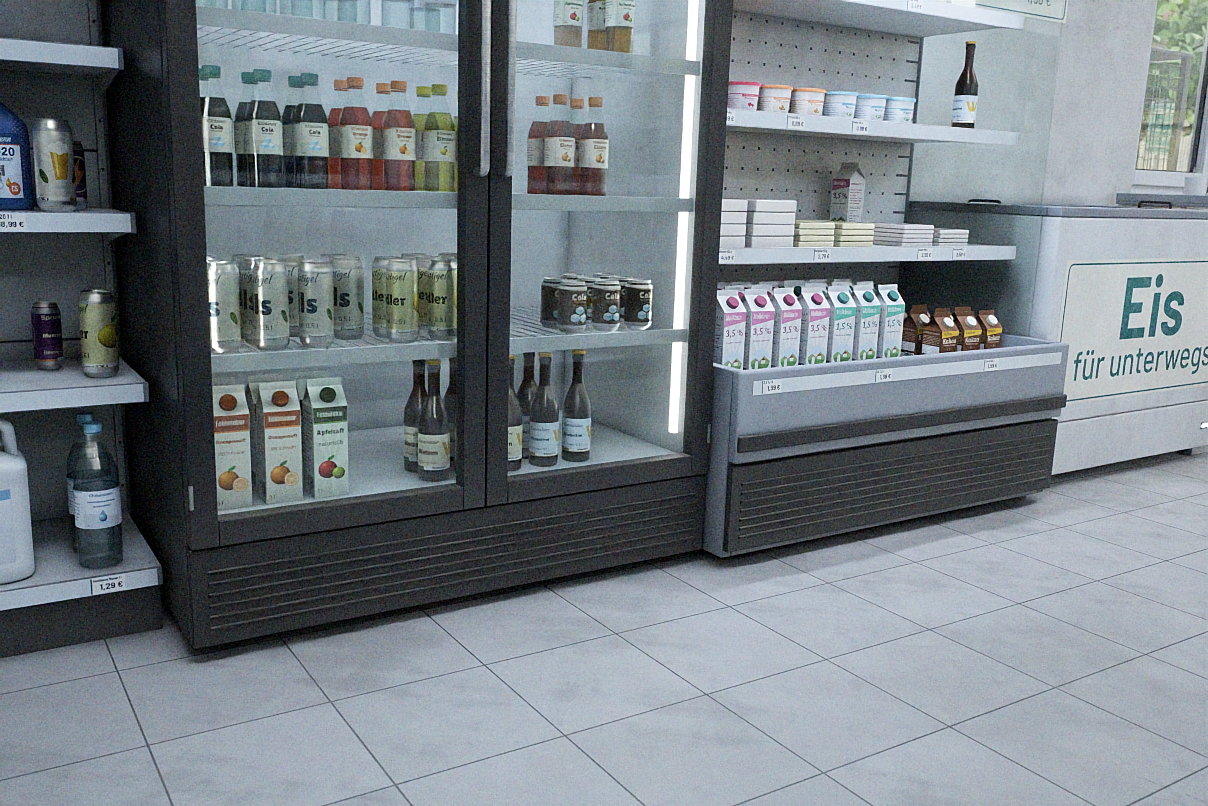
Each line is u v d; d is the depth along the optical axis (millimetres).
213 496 1921
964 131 3011
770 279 3276
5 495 1944
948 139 2982
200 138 1794
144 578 2063
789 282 2915
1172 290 3494
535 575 2344
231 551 1966
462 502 2201
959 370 2846
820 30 3195
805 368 2541
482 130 2027
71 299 2277
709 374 2492
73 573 2033
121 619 2085
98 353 2061
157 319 1996
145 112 1927
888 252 2896
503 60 2063
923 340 3052
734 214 2635
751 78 3090
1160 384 3563
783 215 2717
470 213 2087
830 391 2600
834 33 3227
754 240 2683
